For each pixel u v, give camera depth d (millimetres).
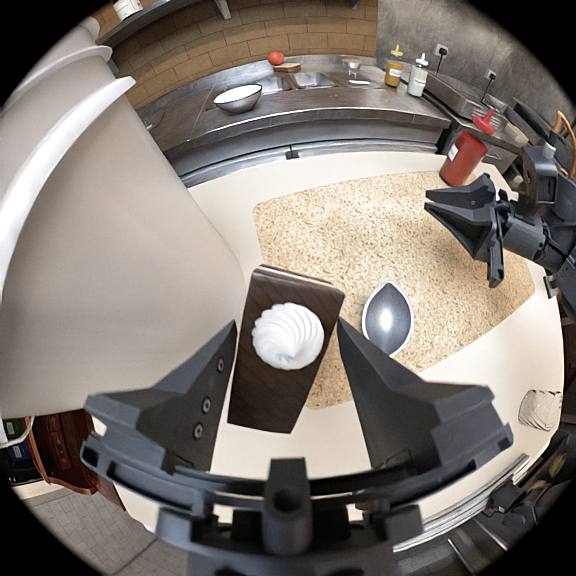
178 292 126
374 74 504
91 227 52
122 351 85
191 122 477
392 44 387
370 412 70
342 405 235
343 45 456
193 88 610
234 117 439
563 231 57
